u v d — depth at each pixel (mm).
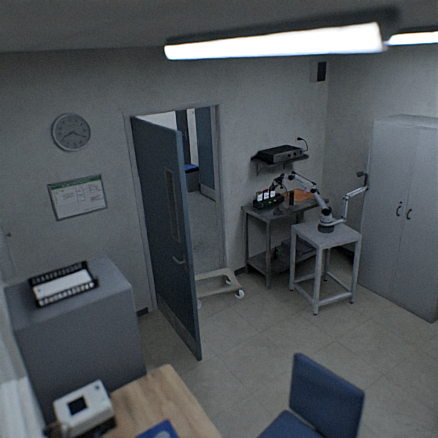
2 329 1679
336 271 4454
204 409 2828
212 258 4900
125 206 3402
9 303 2011
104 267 2303
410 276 3590
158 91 3229
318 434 2127
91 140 3046
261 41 1307
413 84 3520
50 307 1957
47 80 2734
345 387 1908
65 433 1762
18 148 2770
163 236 3210
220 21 1066
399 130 3290
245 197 4183
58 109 2836
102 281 2159
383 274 3853
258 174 4182
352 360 3186
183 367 3219
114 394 2130
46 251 3130
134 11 715
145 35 1531
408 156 3284
